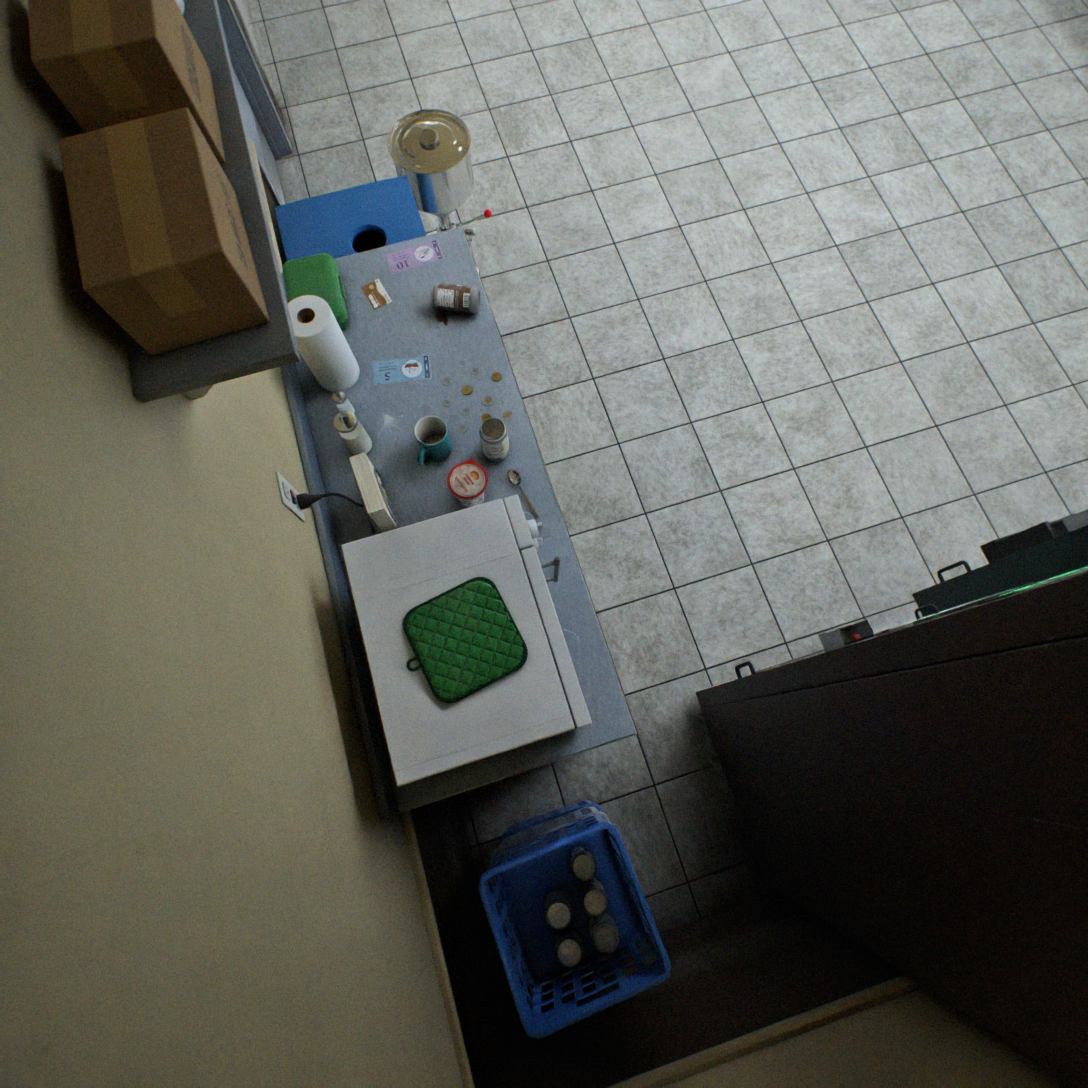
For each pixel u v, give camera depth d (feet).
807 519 8.056
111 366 2.354
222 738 2.344
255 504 3.463
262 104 9.066
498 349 5.317
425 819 5.284
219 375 2.490
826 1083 3.593
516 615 3.751
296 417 4.843
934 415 8.484
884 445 8.357
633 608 7.727
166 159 2.286
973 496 8.139
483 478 4.597
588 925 5.081
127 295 2.202
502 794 7.108
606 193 9.617
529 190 9.640
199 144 2.349
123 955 1.550
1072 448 8.332
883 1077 3.491
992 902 2.991
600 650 4.571
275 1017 2.136
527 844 5.117
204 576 2.594
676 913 6.751
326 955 2.664
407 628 3.701
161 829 1.838
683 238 9.363
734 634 7.628
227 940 1.996
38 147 2.305
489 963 6.173
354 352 5.315
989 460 8.287
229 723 2.432
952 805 3.073
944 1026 3.750
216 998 1.856
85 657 1.736
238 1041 1.898
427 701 3.607
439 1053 3.780
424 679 3.644
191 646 2.321
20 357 1.845
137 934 1.618
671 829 6.994
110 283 2.137
